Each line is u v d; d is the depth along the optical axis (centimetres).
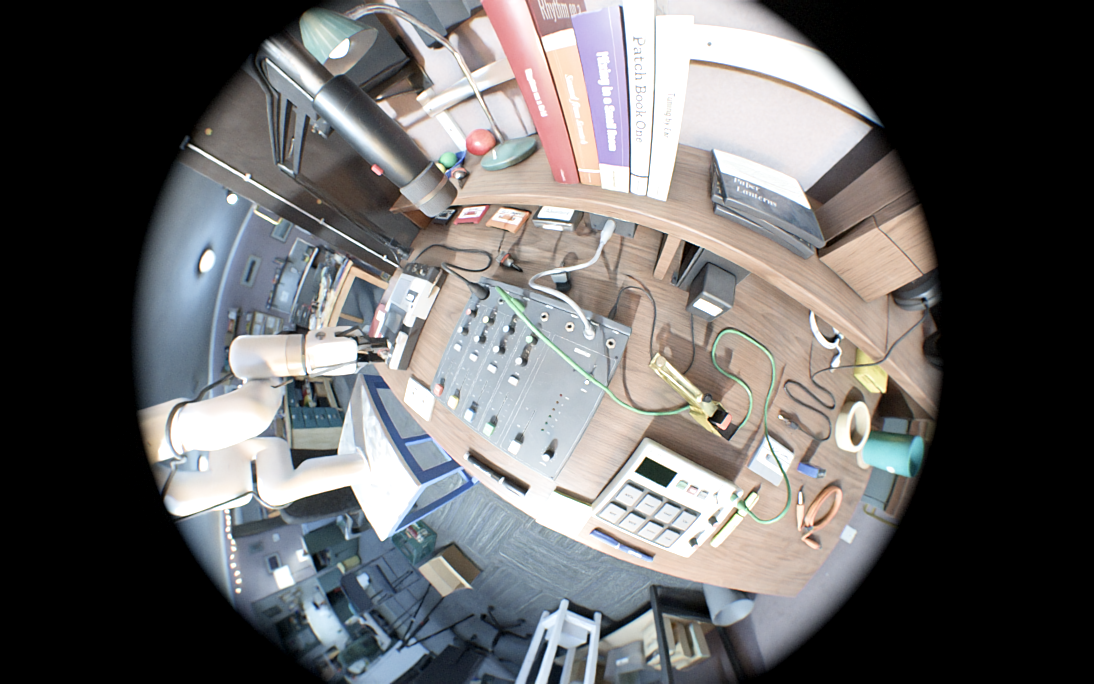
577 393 24.7
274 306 172.0
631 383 26.9
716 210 13.2
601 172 16.6
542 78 7.5
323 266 121.3
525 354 28.0
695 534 14.2
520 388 27.2
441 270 40.9
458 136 31.6
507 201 25.4
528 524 88.9
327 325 93.6
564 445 23.6
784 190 7.9
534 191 22.1
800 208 7.0
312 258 196.3
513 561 83.1
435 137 33.4
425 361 40.7
